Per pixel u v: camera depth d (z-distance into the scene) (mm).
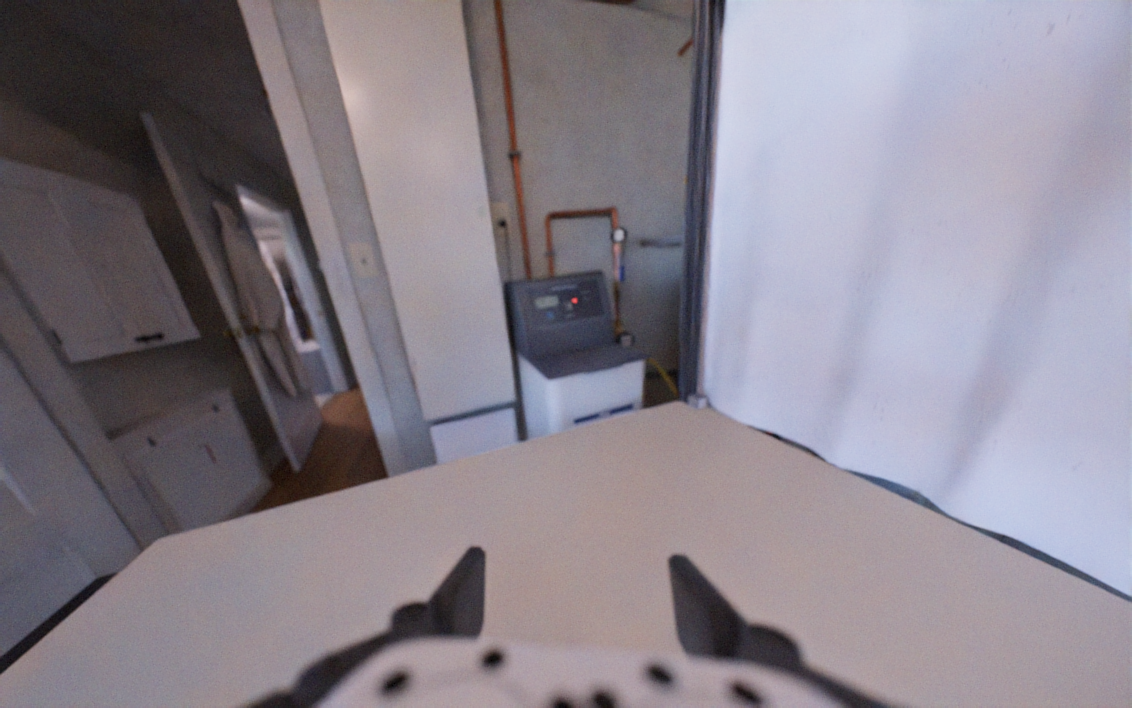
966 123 279
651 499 409
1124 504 245
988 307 296
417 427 1143
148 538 1016
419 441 1160
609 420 635
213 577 371
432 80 766
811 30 373
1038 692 202
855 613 257
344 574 353
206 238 1473
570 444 564
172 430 1231
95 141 1253
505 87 923
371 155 769
